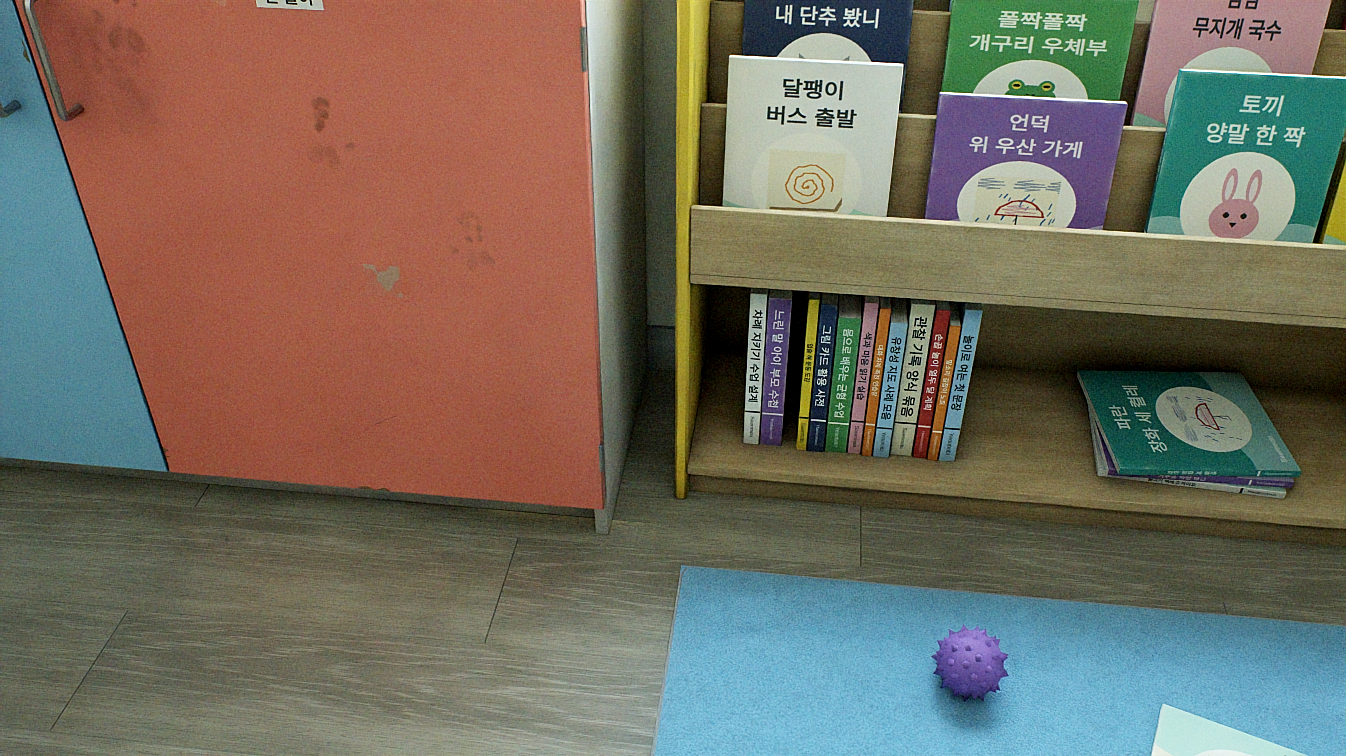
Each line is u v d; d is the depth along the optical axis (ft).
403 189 4.315
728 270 4.737
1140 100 4.687
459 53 3.977
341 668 4.718
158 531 5.330
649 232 5.862
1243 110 4.405
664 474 5.649
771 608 4.942
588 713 4.551
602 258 4.587
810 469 5.354
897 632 4.845
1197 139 4.472
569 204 4.269
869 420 5.305
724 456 5.424
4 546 5.251
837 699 4.573
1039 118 4.506
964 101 4.510
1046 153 4.563
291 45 4.033
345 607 4.974
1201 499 5.206
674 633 4.836
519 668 4.722
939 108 4.533
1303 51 4.534
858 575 5.131
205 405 5.064
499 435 4.963
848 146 4.641
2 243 4.682
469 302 4.578
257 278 4.633
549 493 5.126
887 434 5.339
